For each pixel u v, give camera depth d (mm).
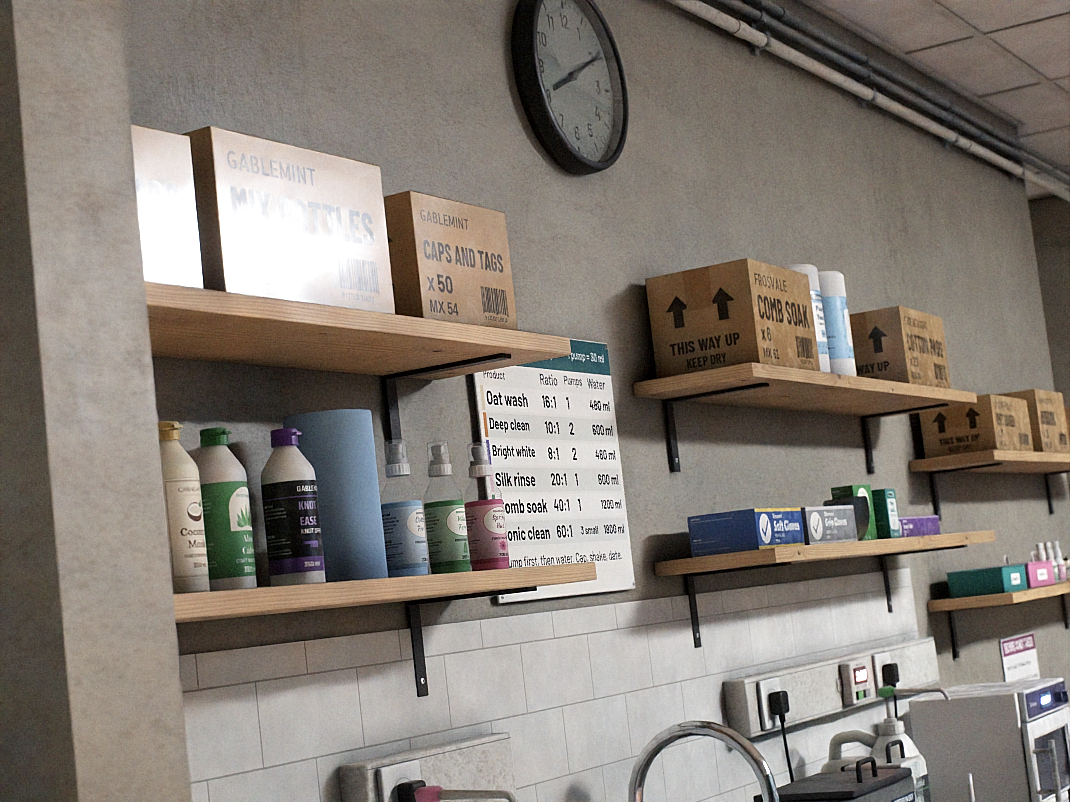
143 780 1391
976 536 3910
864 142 4355
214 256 1931
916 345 3795
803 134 4016
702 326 3139
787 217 3862
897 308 3732
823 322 3484
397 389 2533
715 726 2726
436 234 2285
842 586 3799
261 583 2224
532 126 2968
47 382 1368
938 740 3766
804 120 4035
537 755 2688
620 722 2914
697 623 3195
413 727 2435
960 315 4800
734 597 3344
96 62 1466
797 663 3543
